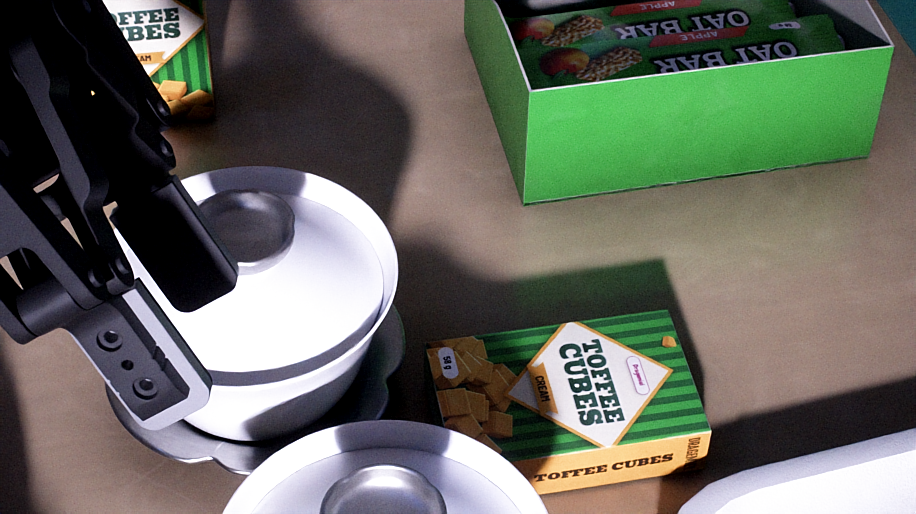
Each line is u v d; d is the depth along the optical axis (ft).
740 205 2.322
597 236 2.279
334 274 1.942
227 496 1.994
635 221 2.299
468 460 1.800
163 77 2.351
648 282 2.227
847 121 2.326
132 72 1.694
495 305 2.196
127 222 1.681
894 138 2.416
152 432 1.966
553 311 2.191
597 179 2.306
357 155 2.374
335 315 1.914
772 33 2.362
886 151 2.398
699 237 2.281
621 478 2.004
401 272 2.231
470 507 1.736
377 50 2.522
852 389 2.113
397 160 2.369
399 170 2.356
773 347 2.157
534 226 2.290
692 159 2.316
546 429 1.972
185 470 2.017
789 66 2.231
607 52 2.328
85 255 1.402
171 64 2.337
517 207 2.313
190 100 2.387
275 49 2.520
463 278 2.226
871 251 2.269
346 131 2.406
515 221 2.295
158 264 1.701
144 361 1.473
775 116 2.291
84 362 2.123
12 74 1.442
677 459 1.998
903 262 2.257
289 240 1.881
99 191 1.456
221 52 2.515
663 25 2.494
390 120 2.422
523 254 2.256
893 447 1.972
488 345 2.054
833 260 2.257
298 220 1.992
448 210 2.307
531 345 2.054
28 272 1.452
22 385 2.096
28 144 1.438
